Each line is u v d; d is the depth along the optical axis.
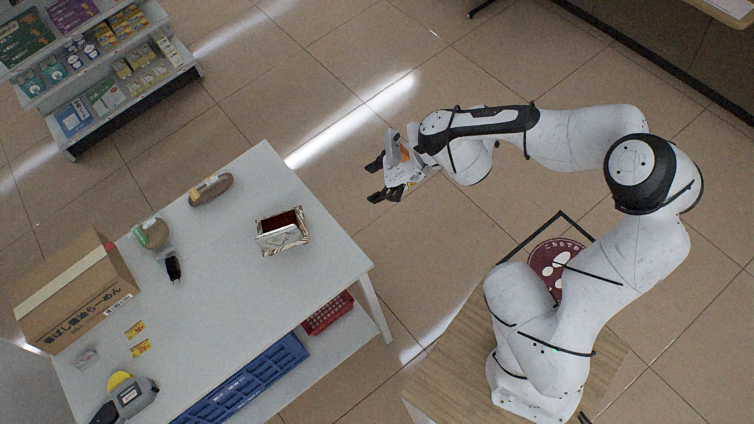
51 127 2.821
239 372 1.648
